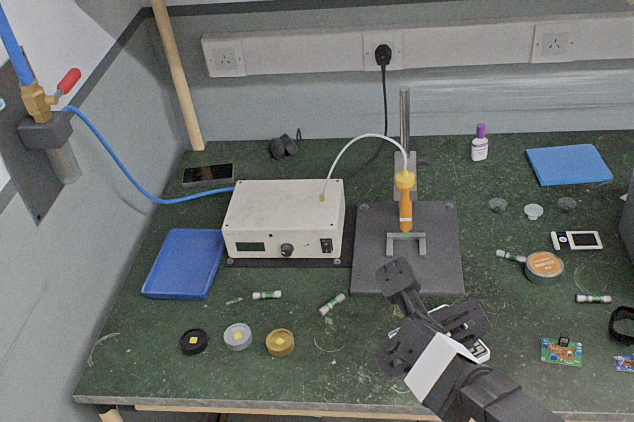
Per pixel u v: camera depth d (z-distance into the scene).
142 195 1.366
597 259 1.117
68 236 1.073
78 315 1.103
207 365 1.029
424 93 1.441
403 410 0.942
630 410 0.892
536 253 1.110
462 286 1.085
